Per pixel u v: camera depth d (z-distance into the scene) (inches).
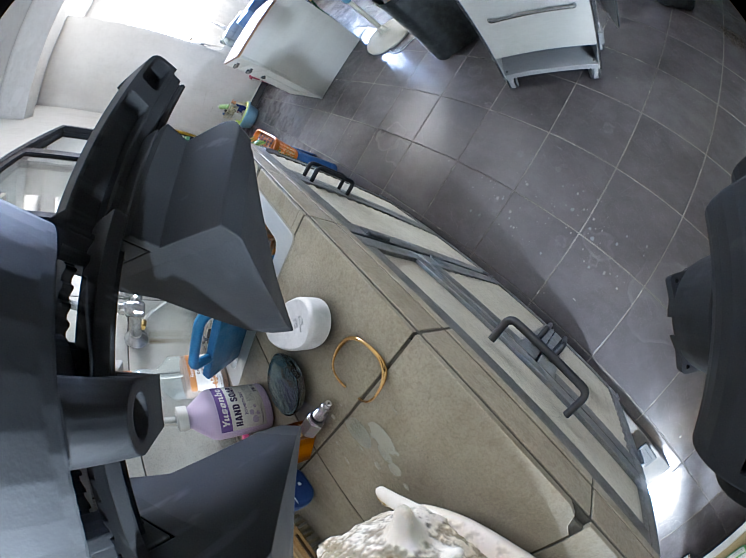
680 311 2.85
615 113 23.48
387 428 8.46
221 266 2.12
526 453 5.54
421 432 7.60
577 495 4.66
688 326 2.50
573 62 23.24
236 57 50.27
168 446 13.85
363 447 9.13
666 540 11.45
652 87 17.79
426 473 7.32
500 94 36.06
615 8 10.66
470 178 40.67
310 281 11.59
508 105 35.33
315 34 54.77
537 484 5.08
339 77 66.92
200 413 10.90
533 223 33.97
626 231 24.78
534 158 33.32
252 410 12.65
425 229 36.17
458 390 6.94
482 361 8.81
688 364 2.83
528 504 5.09
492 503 5.77
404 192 49.58
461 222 41.78
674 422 17.62
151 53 62.93
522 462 5.48
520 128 34.39
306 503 10.23
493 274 38.05
